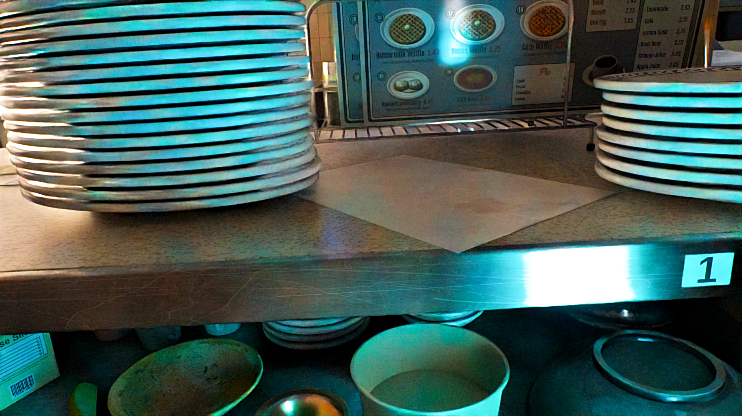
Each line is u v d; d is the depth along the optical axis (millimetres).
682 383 439
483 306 370
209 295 366
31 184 485
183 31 414
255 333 685
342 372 590
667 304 617
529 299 368
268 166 453
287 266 360
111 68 405
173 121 420
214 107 417
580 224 399
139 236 431
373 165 647
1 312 369
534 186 510
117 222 474
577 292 367
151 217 484
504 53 637
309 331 608
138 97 408
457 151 707
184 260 373
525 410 504
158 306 368
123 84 409
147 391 533
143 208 438
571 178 534
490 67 644
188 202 437
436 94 656
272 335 641
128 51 404
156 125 418
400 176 582
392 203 481
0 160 859
